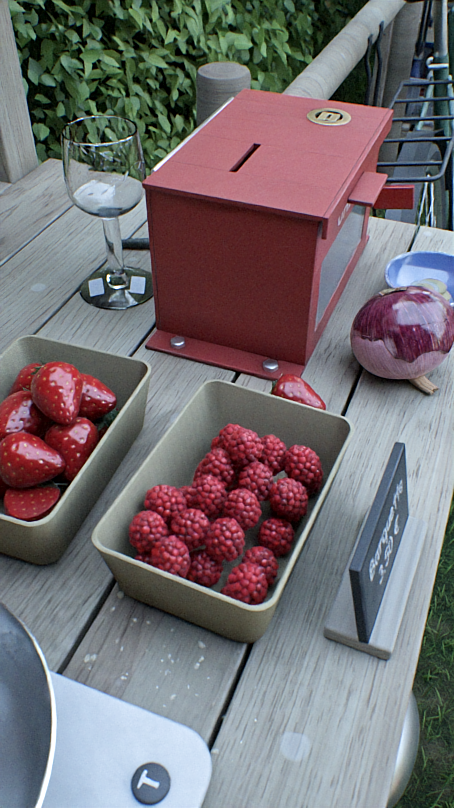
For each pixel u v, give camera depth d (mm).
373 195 512
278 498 406
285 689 370
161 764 325
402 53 2340
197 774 322
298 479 431
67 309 621
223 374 557
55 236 714
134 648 387
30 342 505
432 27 2497
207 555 398
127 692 369
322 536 442
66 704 346
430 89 1443
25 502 424
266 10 2113
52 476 425
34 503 423
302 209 473
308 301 517
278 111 602
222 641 390
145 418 520
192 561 399
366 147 548
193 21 1674
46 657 383
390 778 339
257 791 334
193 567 398
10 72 752
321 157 534
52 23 1284
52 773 322
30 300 631
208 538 392
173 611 391
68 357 502
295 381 501
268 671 377
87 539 440
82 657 383
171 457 440
